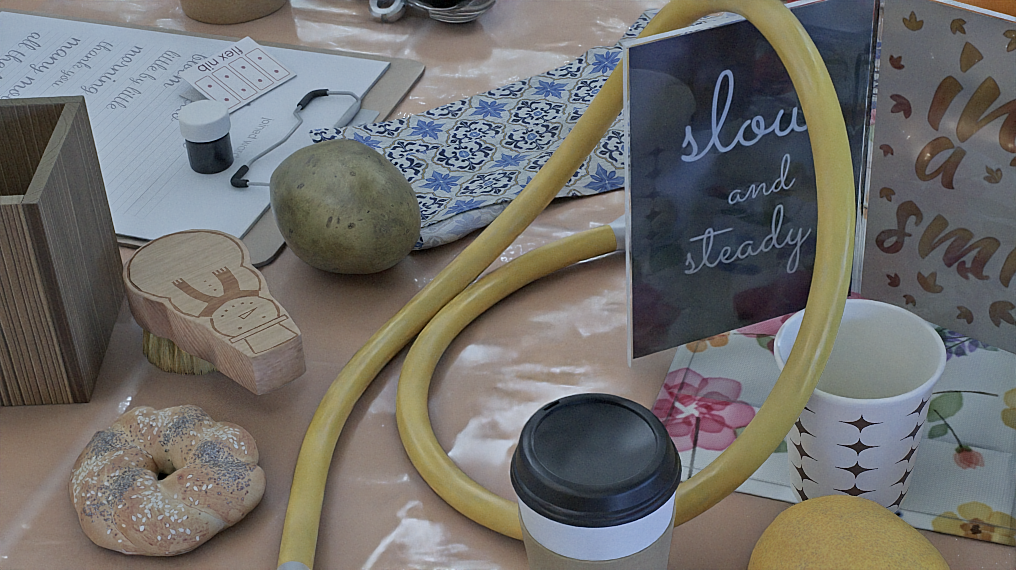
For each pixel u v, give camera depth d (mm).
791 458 763
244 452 793
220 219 986
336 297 927
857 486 744
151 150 1054
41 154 888
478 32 1170
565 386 854
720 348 868
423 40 1165
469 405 846
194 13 1205
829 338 701
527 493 648
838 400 709
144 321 865
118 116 1091
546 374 862
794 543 665
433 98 1099
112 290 915
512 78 1114
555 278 930
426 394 839
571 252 924
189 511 765
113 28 1194
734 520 769
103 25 1198
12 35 1194
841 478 742
